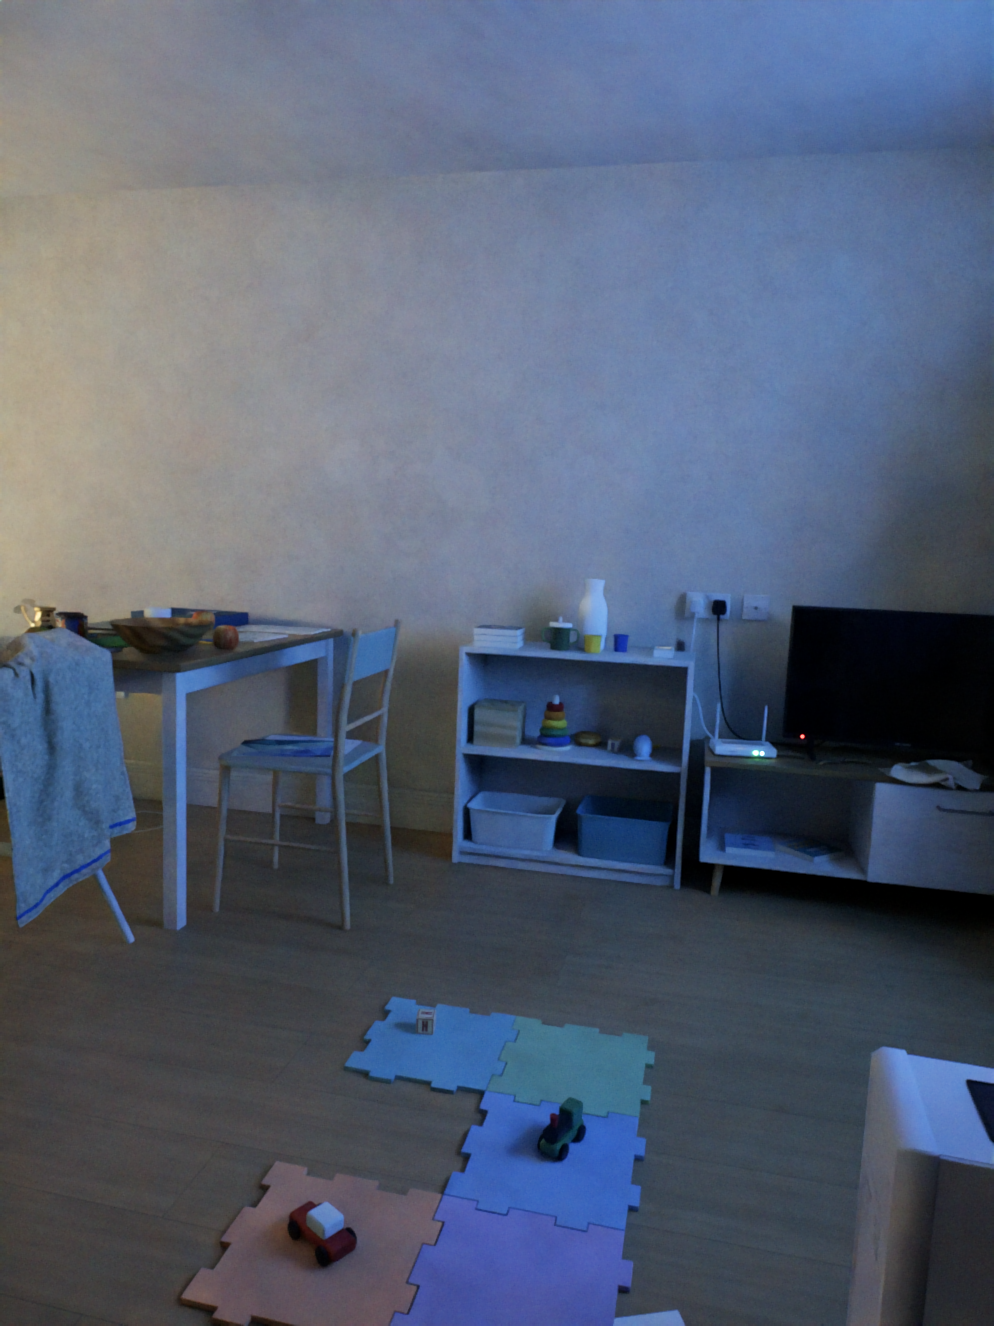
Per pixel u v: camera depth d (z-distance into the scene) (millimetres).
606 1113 1743
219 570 3533
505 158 3029
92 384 3568
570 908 2750
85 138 3002
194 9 2236
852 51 2307
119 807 2419
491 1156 1608
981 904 2912
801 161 2920
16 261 3585
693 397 3072
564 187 3092
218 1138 1642
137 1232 1415
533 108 2674
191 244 3414
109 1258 1363
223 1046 1937
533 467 3218
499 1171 1570
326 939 2472
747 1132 1718
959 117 2628
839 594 3035
